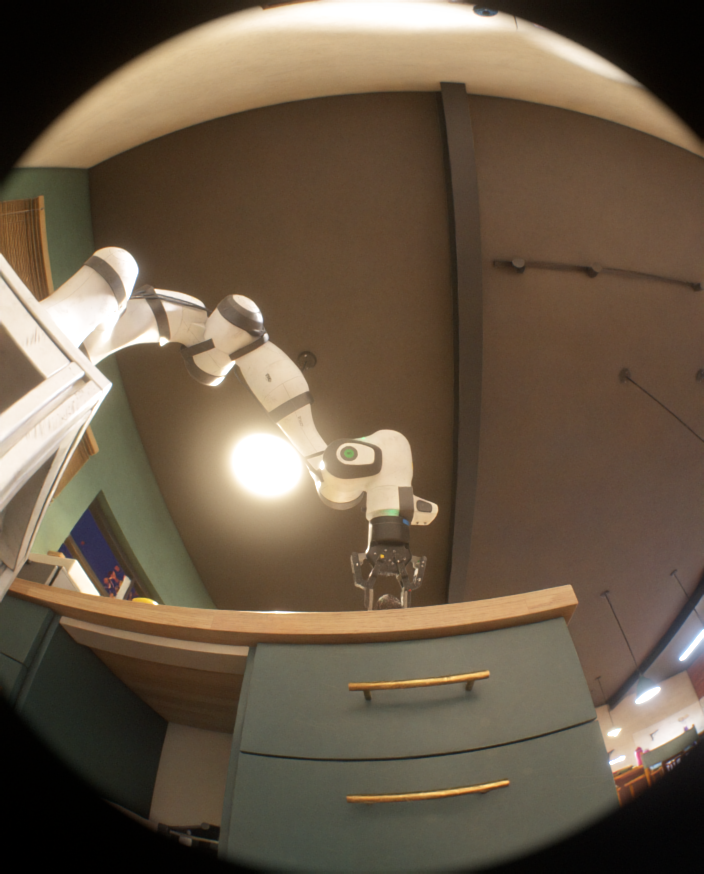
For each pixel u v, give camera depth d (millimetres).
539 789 284
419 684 412
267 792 314
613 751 4977
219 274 2224
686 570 3806
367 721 407
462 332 2232
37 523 355
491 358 2514
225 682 616
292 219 2078
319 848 246
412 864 222
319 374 2566
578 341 2438
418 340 2460
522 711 389
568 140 1747
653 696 5772
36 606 537
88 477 2092
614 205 1941
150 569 2690
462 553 3084
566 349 2470
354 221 2095
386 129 1799
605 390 2612
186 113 1468
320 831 268
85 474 2063
